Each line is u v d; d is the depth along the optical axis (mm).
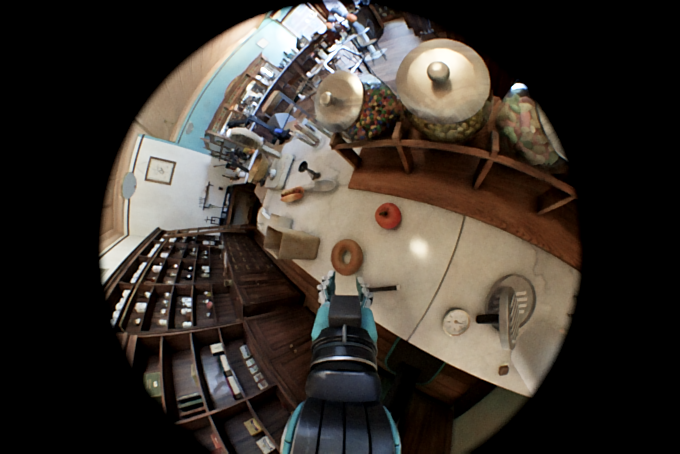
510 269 151
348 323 112
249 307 1177
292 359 907
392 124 204
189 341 614
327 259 441
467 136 121
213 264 1863
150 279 789
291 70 2218
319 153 515
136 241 965
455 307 219
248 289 1386
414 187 280
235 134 412
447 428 339
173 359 415
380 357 1123
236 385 527
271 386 624
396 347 824
